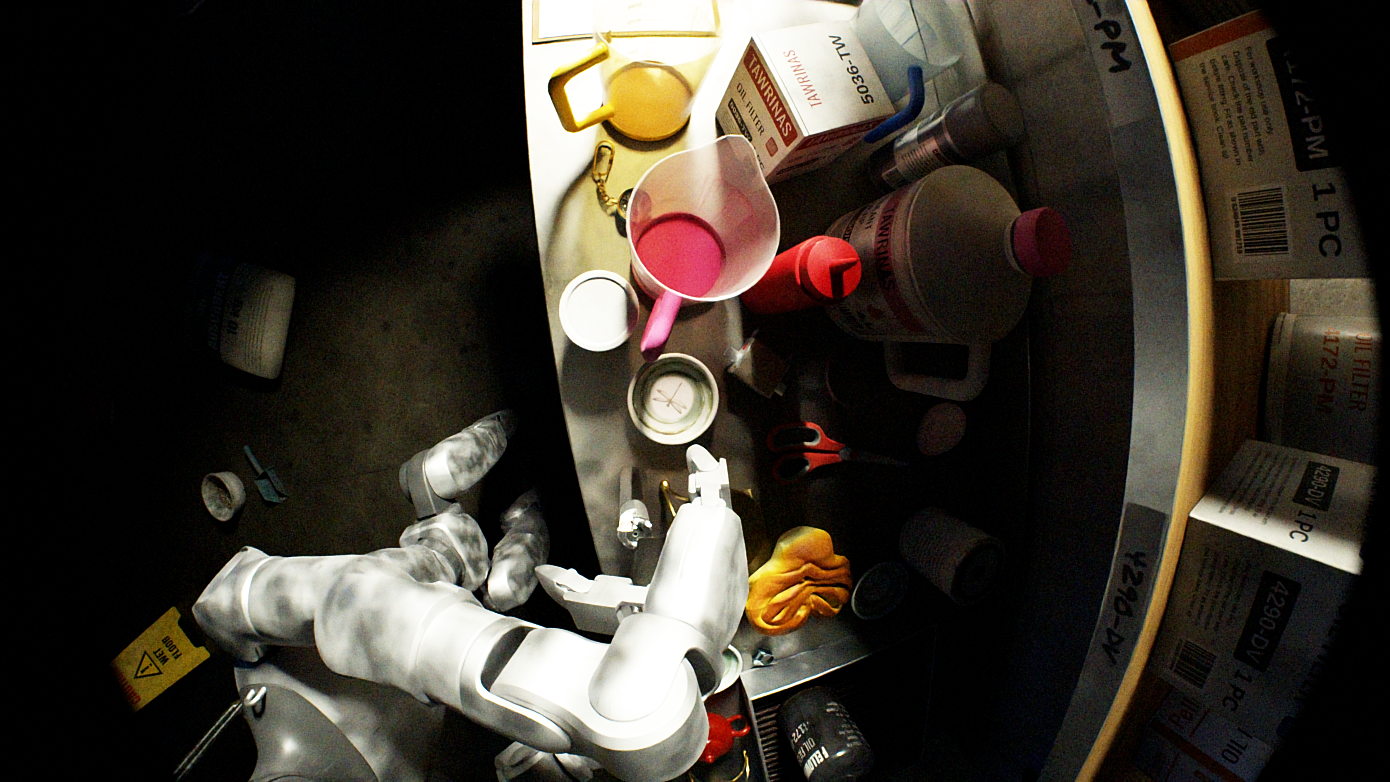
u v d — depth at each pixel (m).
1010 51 0.380
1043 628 0.491
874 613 0.557
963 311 0.314
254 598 0.177
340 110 0.981
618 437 0.464
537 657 0.166
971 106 0.306
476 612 0.188
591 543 1.381
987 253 0.285
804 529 0.512
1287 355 0.128
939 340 0.364
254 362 0.936
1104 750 0.153
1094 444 0.407
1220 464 0.133
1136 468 0.136
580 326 0.393
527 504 0.996
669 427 0.463
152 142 0.726
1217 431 0.126
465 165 1.131
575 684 0.157
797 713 0.487
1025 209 0.446
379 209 1.081
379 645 0.161
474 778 1.390
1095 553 0.408
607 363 0.451
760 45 0.295
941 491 0.576
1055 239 0.249
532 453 1.302
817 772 0.400
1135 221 0.119
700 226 0.449
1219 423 0.126
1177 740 0.145
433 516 0.587
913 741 0.623
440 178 1.118
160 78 0.657
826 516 0.535
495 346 1.235
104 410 0.672
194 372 0.942
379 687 0.272
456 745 1.354
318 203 1.017
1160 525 0.124
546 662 0.164
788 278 0.329
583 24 0.384
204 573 1.006
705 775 0.562
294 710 0.199
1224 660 0.100
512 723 0.146
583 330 0.394
